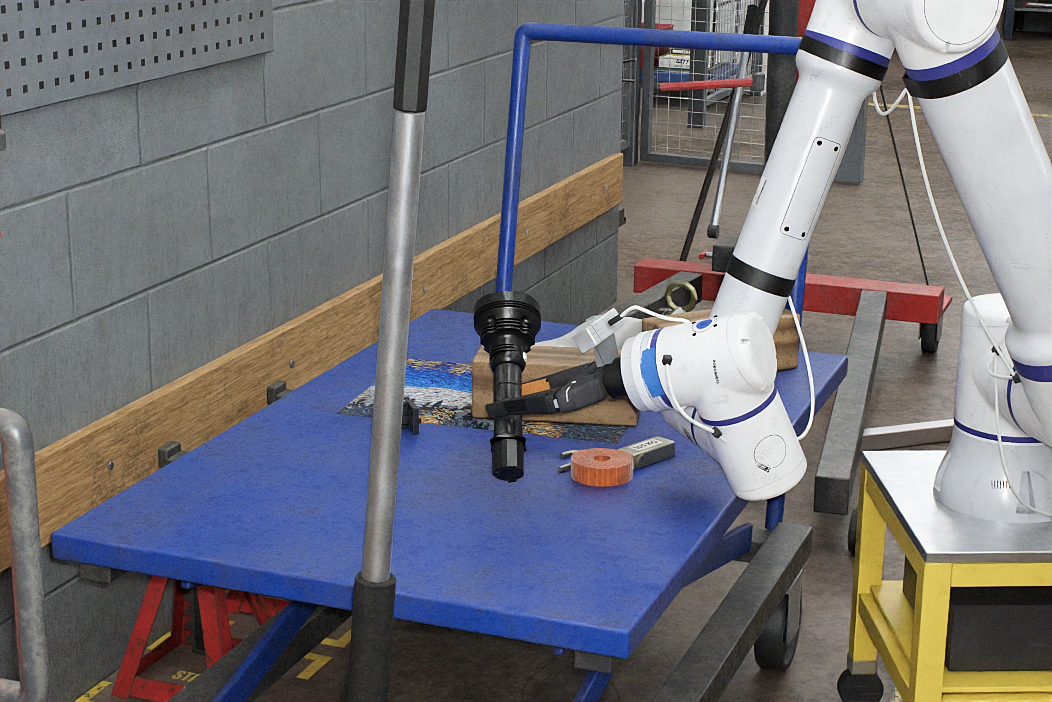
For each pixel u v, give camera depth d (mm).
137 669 2976
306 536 2272
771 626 3029
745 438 2257
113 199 2915
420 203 4012
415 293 3977
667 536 2284
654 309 4648
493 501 2391
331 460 2533
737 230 6285
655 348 2260
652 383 2259
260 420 2692
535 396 2322
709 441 2320
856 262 5865
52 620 2888
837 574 3493
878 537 2877
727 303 2378
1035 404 2428
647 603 2093
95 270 2890
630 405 2668
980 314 2571
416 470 2499
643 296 4682
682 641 3208
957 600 2599
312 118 3505
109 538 2259
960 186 2295
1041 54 10794
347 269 3716
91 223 2866
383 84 3775
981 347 2574
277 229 3426
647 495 2418
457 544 2252
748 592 2866
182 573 2219
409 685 3038
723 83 3152
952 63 2191
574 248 4985
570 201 4835
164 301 3089
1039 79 9811
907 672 2637
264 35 3260
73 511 2862
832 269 5774
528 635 2068
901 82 9654
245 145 3281
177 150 3074
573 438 2629
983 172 2256
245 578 2187
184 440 3148
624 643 2027
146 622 2969
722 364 2212
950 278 5680
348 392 2823
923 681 2541
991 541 2526
